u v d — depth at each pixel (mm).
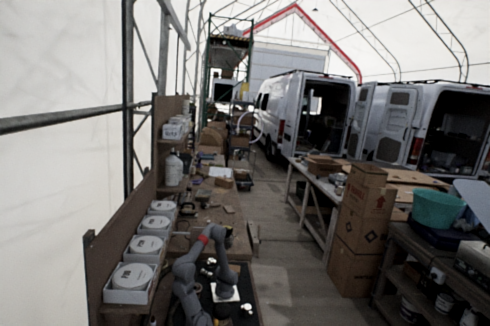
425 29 10254
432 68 11486
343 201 2806
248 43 7460
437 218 2044
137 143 2478
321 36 16154
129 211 1054
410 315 2253
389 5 10526
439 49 10612
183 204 2142
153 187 1502
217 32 11972
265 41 15695
